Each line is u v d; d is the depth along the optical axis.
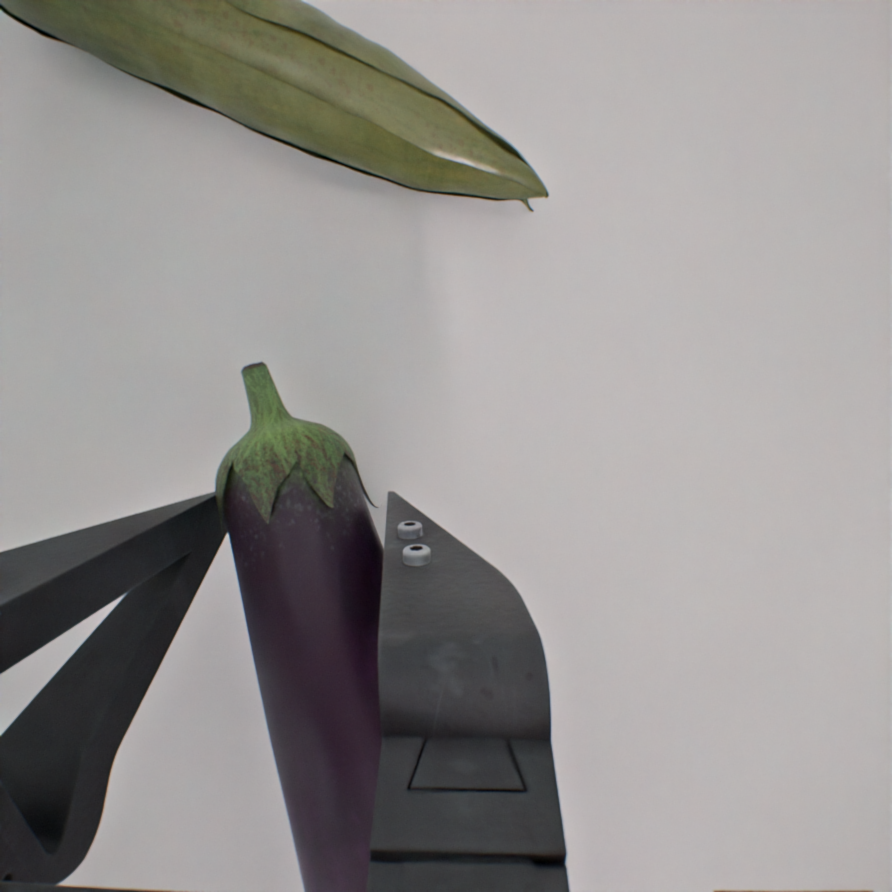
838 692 0.163
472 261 0.177
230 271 0.175
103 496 0.166
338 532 0.129
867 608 0.166
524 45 0.186
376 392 0.171
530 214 0.179
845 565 0.168
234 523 0.130
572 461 0.170
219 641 0.162
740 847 0.158
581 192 0.180
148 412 0.169
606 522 0.168
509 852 0.058
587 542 0.167
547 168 0.181
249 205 0.178
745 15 0.189
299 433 0.132
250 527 0.127
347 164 0.168
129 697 0.111
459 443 0.170
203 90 0.157
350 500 0.134
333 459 0.133
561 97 0.184
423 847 0.058
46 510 0.165
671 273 0.178
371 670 0.124
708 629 0.165
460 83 0.184
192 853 0.155
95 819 0.103
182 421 0.169
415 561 0.094
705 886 0.157
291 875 0.155
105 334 0.172
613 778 0.160
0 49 0.183
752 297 0.177
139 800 0.156
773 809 0.159
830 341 0.176
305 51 0.148
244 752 0.159
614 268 0.177
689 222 0.180
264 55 0.148
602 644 0.164
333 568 0.126
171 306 0.173
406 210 0.178
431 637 0.072
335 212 0.178
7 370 0.170
